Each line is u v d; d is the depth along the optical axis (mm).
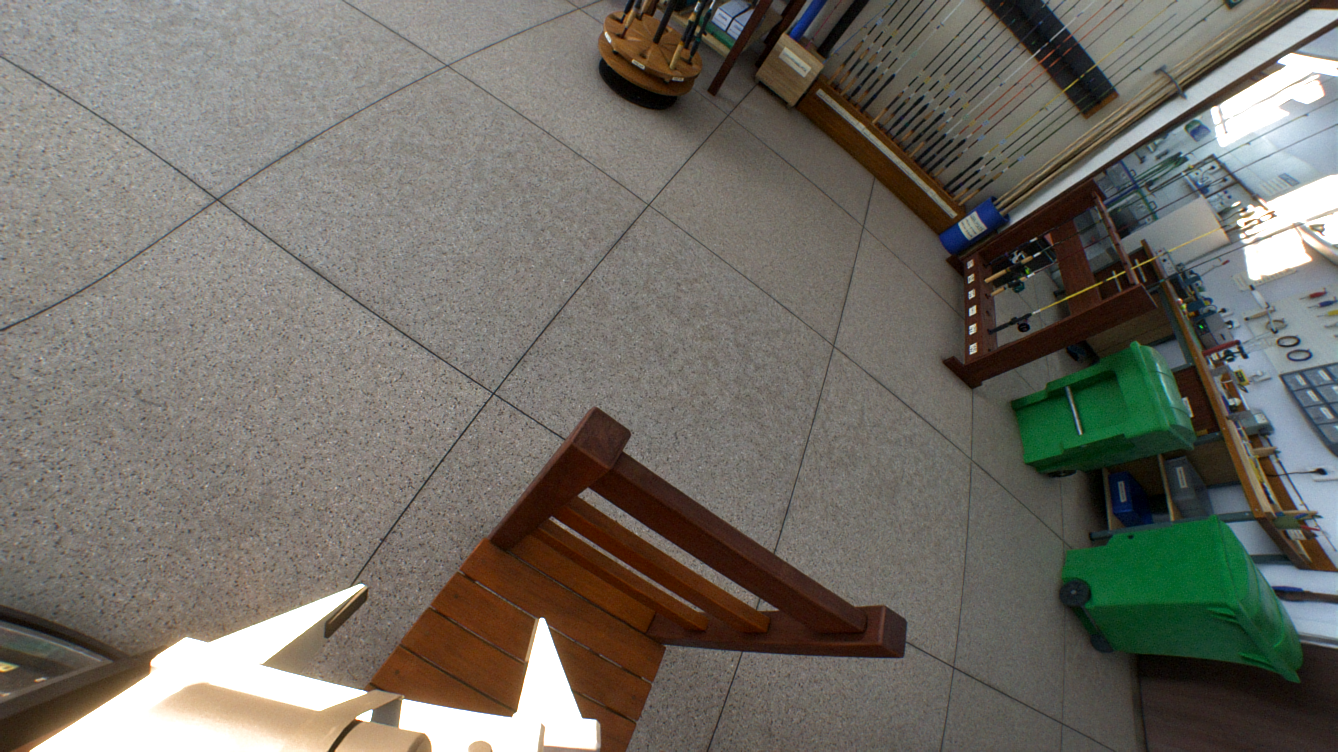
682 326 1542
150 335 822
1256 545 1951
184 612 694
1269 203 2718
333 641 805
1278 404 2161
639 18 1851
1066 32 1779
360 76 1336
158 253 881
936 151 2584
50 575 623
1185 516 2122
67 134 866
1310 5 1425
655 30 1876
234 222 996
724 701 1117
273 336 960
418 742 71
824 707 1232
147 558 693
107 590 648
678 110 2050
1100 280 3316
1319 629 1656
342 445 954
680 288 1605
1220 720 1787
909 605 1529
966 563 1758
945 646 1535
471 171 1396
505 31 1745
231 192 1015
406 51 1465
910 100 2426
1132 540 1912
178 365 835
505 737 94
